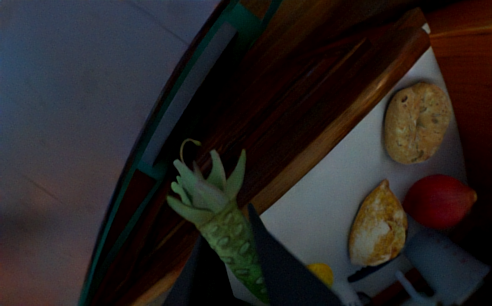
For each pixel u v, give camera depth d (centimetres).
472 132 17.1
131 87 10.7
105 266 45.2
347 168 19.2
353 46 20.0
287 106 26.2
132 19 9.2
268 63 95.5
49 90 9.8
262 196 14.7
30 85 9.4
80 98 10.4
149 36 9.7
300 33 91.0
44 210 13.2
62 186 12.6
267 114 30.3
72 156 11.8
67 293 18.2
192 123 88.5
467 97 14.9
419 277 28.3
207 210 8.6
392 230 17.6
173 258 19.0
